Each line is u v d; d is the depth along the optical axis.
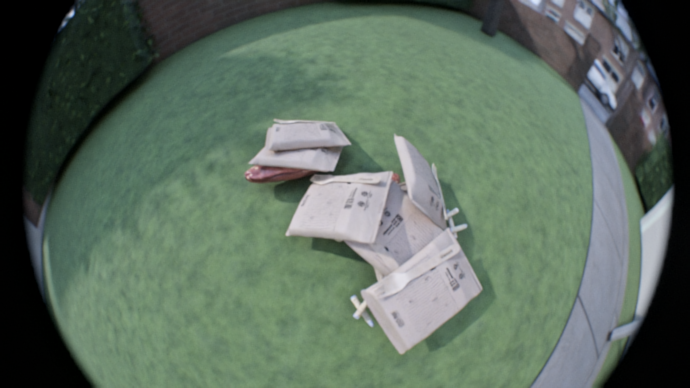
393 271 0.297
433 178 0.413
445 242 0.308
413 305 0.261
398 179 0.429
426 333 0.247
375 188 0.341
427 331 0.248
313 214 0.352
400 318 0.254
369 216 0.307
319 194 0.384
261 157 0.400
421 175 0.349
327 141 0.430
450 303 0.262
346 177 0.381
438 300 0.263
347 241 0.323
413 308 0.260
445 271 0.280
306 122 0.504
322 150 0.435
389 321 0.255
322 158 0.413
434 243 0.305
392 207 0.342
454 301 0.263
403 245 0.319
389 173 0.360
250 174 0.413
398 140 0.405
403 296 0.267
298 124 0.481
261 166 0.421
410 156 0.369
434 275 0.278
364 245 0.317
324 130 0.457
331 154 0.441
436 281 0.274
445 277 0.276
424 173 0.368
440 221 0.351
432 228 0.340
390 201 0.349
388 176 0.356
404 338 0.244
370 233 0.287
